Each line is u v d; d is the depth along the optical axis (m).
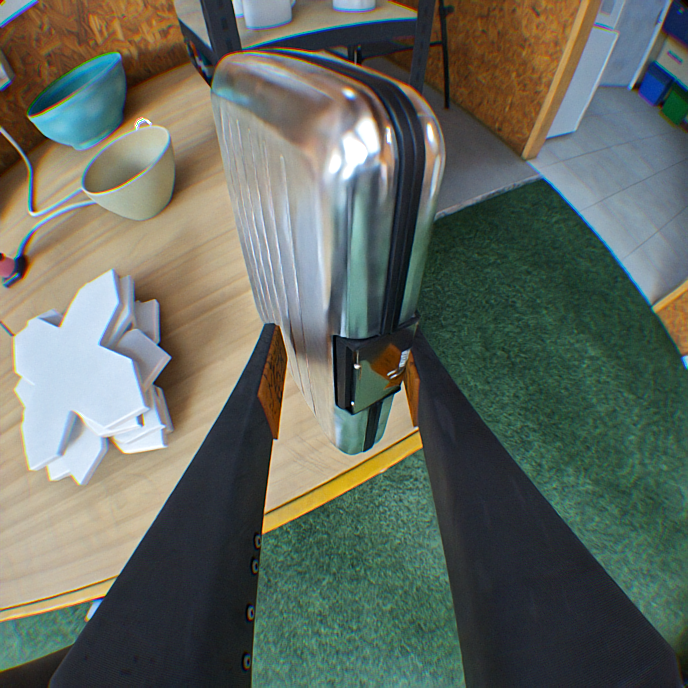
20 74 0.284
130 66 0.417
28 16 0.204
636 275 1.345
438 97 1.822
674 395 1.120
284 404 0.253
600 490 1.006
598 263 1.360
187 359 0.266
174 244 0.307
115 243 0.312
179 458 0.238
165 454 0.239
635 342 1.219
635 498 0.979
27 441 0.186
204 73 0.904
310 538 1.003
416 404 0.078
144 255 0.304
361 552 0.985
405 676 0.810
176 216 0.321
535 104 1.316
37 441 0.187
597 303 1.283
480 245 1.376
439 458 0.058
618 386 1.152
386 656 0.840
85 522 0.215
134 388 0.202
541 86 1.213
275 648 0.851
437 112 1.751
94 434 0.208
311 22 0.424
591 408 1.120
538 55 1.100
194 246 0.305
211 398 0.254
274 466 0.237
